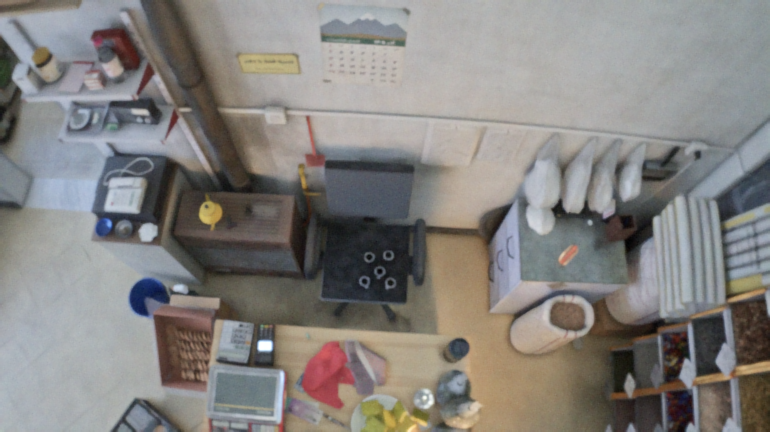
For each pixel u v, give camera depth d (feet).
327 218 10.485
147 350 9.629
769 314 5.128
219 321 7.550
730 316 5.718
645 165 7.521
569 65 5.717
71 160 11.343
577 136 7.129
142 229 7.829
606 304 9.495
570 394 9.574
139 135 6.523
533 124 6.935
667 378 7.351
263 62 5.975
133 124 6.594
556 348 9.319
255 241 8.253
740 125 6.399
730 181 7.177
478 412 6.617
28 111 11.934
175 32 5.071
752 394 5.285
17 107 11.989
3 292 9.900
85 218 10.738
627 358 9.209
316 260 8.828
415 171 8.420
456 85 6.251
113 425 8.956
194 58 5.634
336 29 5.418
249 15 5.229
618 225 7.767
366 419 6.901
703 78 5.597
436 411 7.133
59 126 11.743
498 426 9.307
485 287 10.443
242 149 7.980
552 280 7.878
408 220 10.375
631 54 5.404
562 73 5.866
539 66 5.789
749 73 5.350
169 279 9.888
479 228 10.204
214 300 8.926
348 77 6.208
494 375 9.713
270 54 5.836
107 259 10.369
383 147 7.755
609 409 9.447
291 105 6.817
